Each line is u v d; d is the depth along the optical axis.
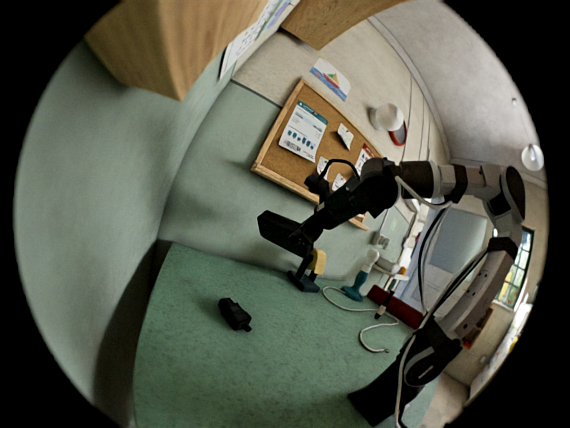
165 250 0.452
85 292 0.067
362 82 0.618
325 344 0.283
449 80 0.576
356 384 0.168
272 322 0.310
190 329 0.195
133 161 0.138
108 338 0.097
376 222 0.865
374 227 0.866
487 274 0.084
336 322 0.393
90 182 0.068
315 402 0.126
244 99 0.447
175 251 0.401
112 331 0.117
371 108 0.675
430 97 0.955
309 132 0.558
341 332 0.347
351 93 0.605
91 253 0.085
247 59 0.402
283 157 0.543
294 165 0.566
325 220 0.289
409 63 0.749
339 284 0.763
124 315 0.185
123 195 0.142
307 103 0.528
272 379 0.161
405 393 0.077
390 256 1.064
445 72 0.535
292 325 0.324
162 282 0.260
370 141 0.692
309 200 0.623
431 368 0.077
